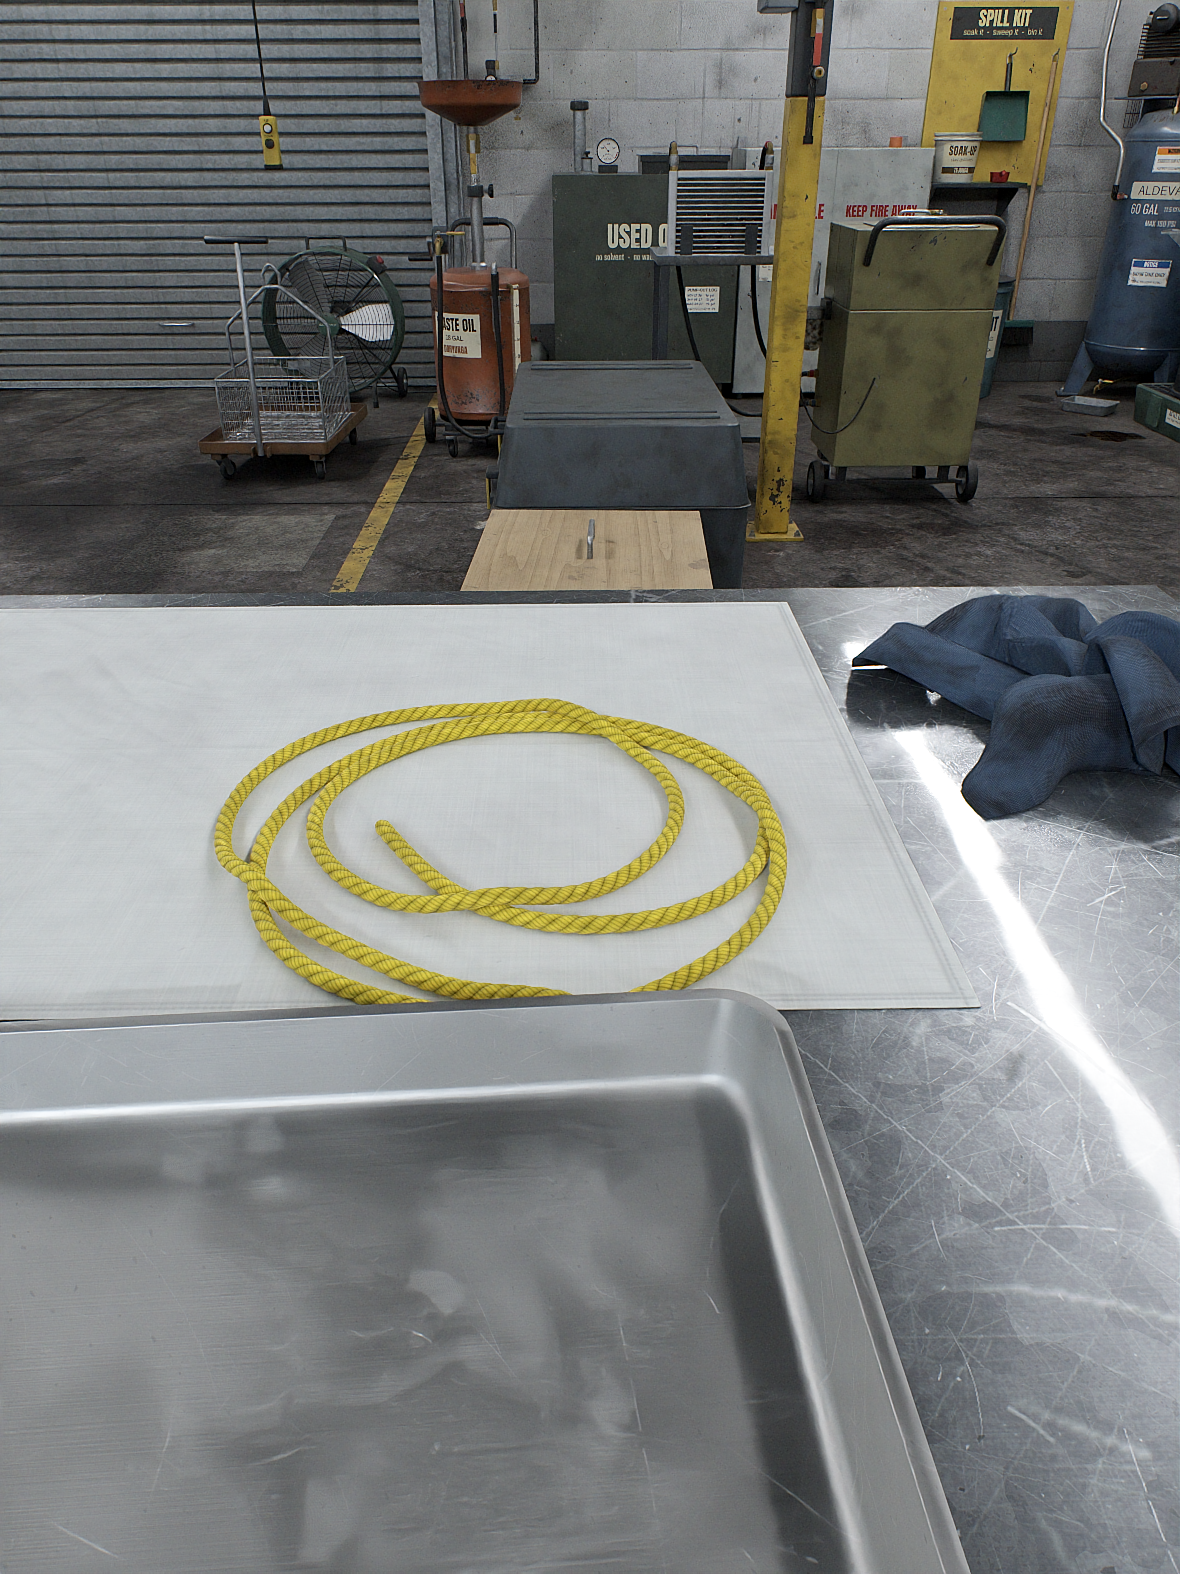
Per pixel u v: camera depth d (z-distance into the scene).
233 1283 0.309
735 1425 0.274
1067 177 5.624
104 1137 0.355
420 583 3.325
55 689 0.649
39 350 5.915
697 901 0.452
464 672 0.667
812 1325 0.292
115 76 5.301
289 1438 0.272
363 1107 0.363
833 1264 0.284
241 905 0.463
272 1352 0.291
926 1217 0.328
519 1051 0.363
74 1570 0.247
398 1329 0.297
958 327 3.687
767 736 0.594
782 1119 0.333
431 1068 0.363
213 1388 0.283
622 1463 0.266
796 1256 0.310
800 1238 0.309
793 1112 0.324
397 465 4.553
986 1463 0.267
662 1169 0.343
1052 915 0.457
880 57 5.357
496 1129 0.357
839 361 3.793
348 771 0.547
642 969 0.426
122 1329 0.297
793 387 3.466
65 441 4.948
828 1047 0.390
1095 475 4.379
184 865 0.489
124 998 0.413
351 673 0.667
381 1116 0.362
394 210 5.601
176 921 0.454
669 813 0.514
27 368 5.949
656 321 3.929
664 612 0.752
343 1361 0.289
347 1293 0.306
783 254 3.279
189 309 5.814
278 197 5.564
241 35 5.228
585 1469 0.265
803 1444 0.270
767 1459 0.267
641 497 2.592
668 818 0.512
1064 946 0.439
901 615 0.748
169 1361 0.289
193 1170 0.343
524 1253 0.317
